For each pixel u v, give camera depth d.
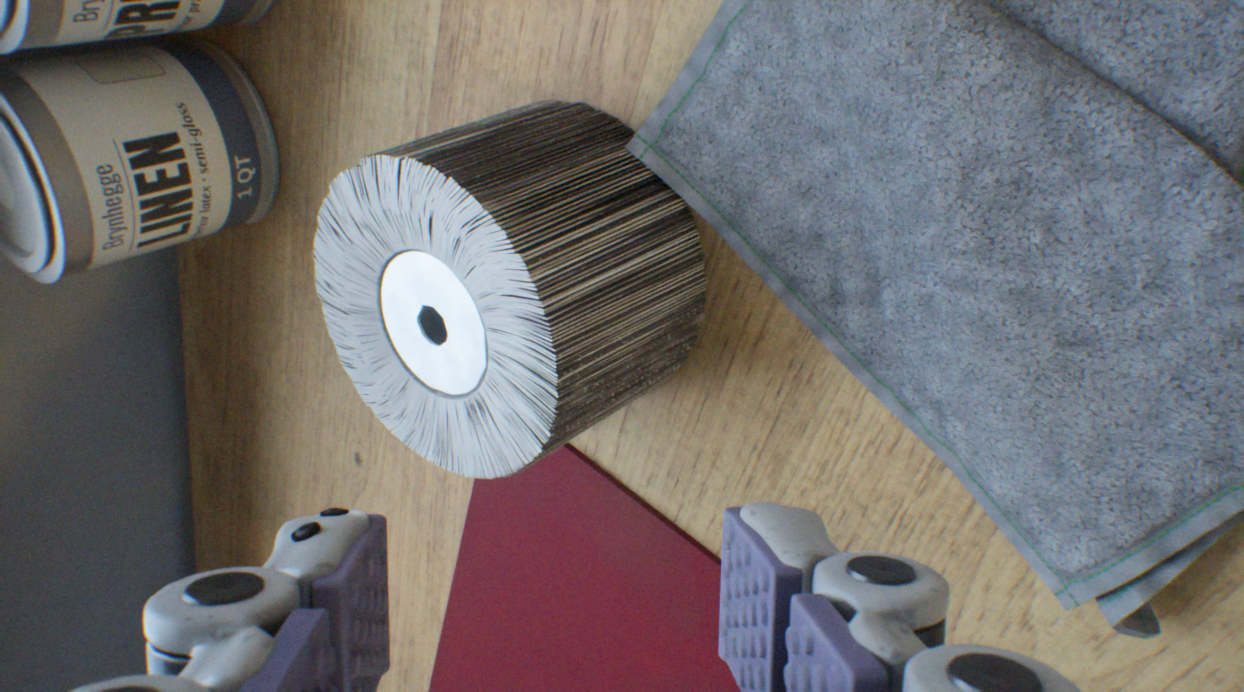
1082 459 0.281
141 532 0.805
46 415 0.657
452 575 0.564
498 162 0.308
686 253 0.347
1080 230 0.260
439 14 0.394
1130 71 0.244
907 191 0.281
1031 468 0.293
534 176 0.310
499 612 0.540
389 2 0.410
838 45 0.277
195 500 0.775
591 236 0.311
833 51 0.281
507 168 0.311
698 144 0.334
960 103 0.259
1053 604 0.322
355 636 0.101
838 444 0.352
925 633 0.095
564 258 0.301
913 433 0.330
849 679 0.080
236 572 0.096
